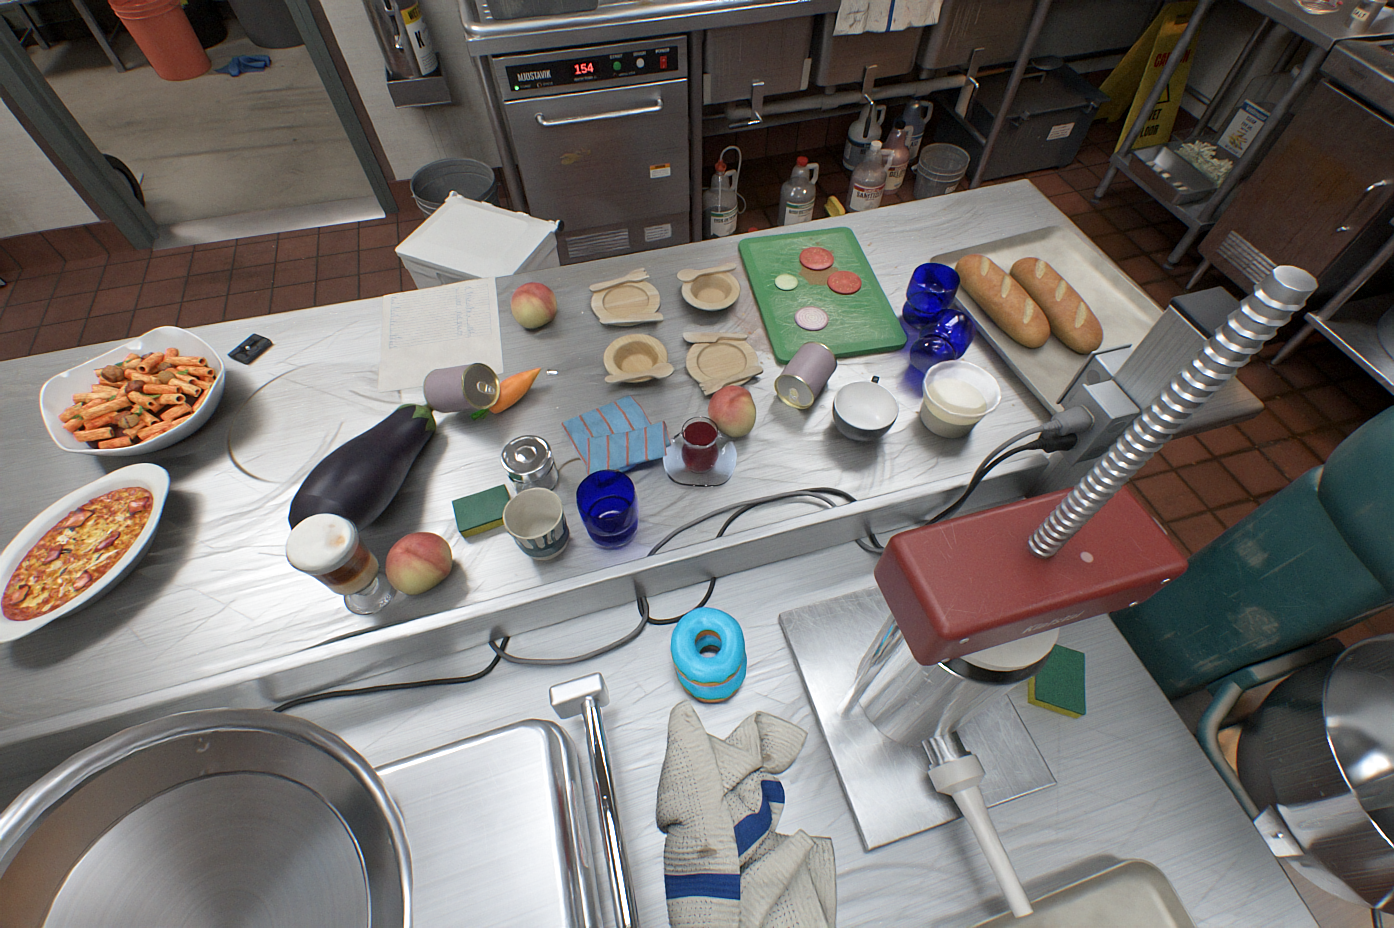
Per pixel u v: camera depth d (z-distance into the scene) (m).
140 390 1.038
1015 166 3.037
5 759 0.739
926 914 0.704
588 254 2.598
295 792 0.567
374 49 2.432
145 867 0.460
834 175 3.116
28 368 1.154
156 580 0.924
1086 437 0.824
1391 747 0.961
